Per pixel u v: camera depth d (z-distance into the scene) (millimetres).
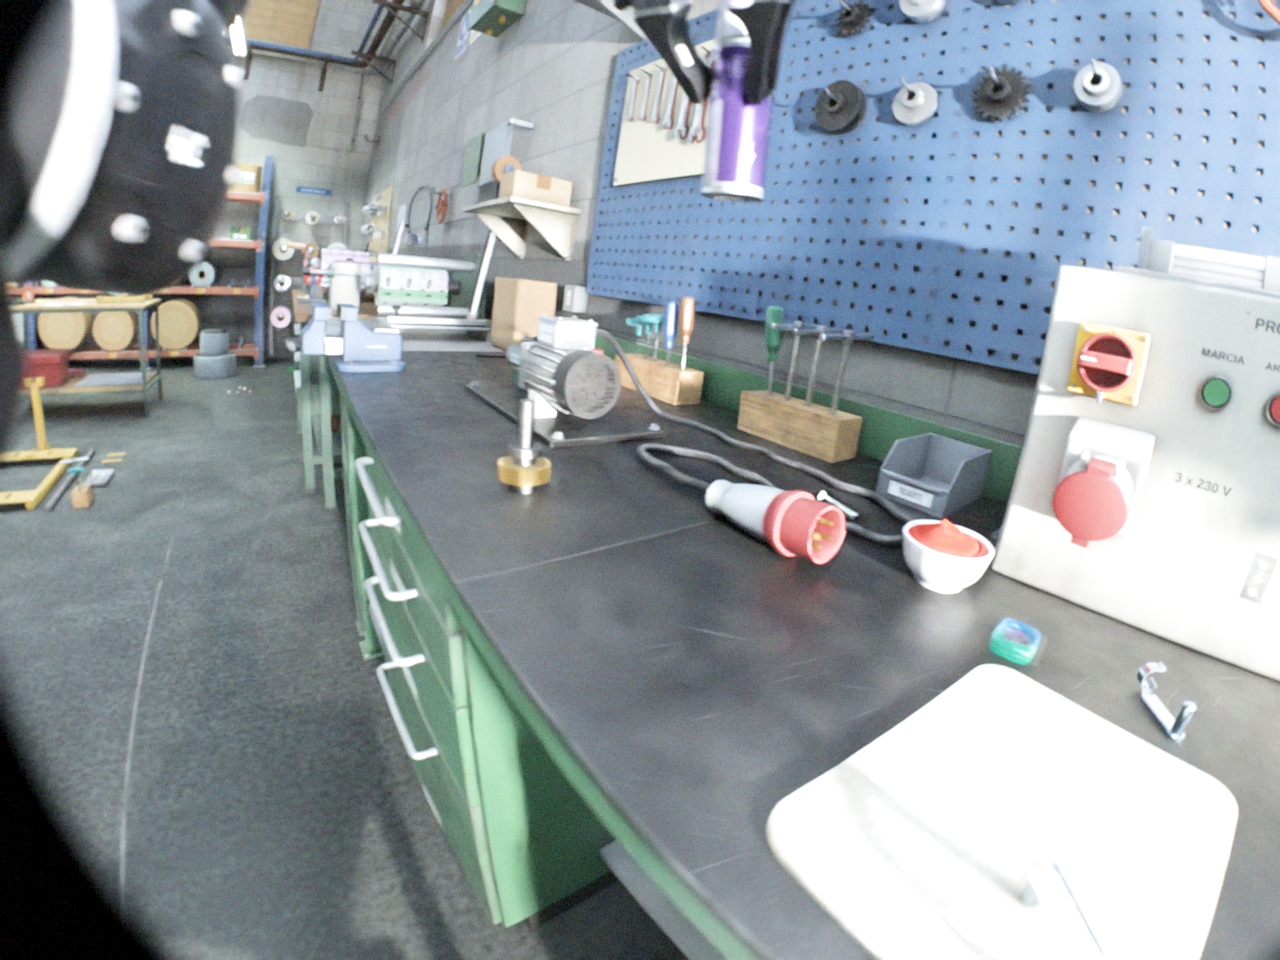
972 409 813
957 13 743
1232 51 467
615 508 560
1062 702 306
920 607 434
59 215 75
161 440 2340
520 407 547
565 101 1733
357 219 5295
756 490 528
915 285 849
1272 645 318
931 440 823
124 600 1144
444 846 847
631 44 1439
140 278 117
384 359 1067
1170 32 521
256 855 664
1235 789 212
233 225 4339
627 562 451
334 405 2299
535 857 677
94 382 2345
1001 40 699
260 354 4785
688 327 1131
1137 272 419
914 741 272
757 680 322
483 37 2433
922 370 873
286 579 1561
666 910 684
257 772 844
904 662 354
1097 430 422
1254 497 338
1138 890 161
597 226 1538
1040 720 289
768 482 680
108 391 2372
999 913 163
